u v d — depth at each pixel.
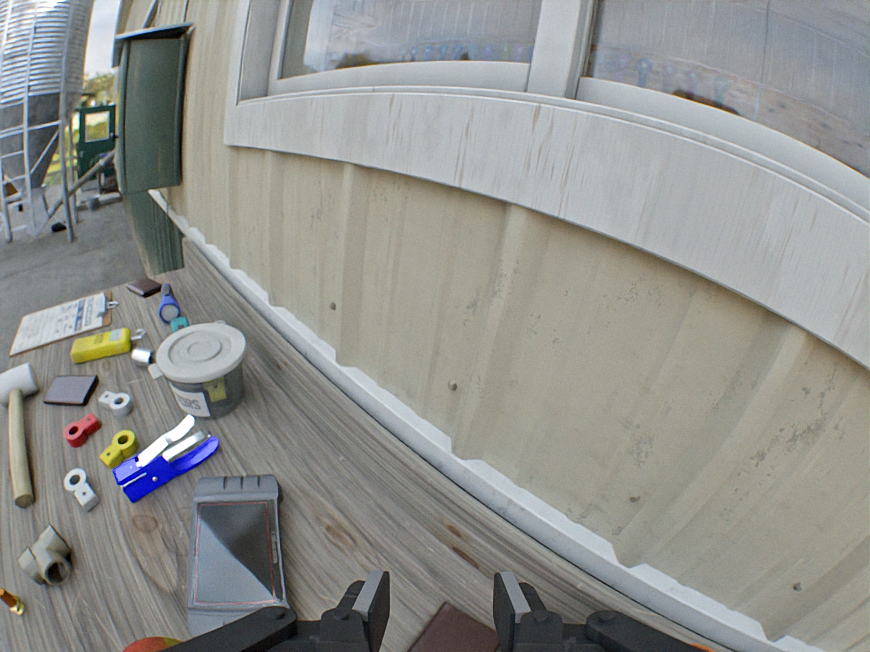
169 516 0.348
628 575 0.285
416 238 0.381
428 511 0.411
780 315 0.163
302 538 0.383
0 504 0.213
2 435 0.300
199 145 0.826
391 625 0.308
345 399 0.485
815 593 0.150
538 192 0.256
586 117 0.214
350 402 0.481
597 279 0.265
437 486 0.384
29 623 0.124
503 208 0.305
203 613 0.237
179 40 0.742
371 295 0.458
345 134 0.375
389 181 0.384
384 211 0.402
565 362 0.304
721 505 0.229
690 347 0.230
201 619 0.230
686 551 0.258
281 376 0.596
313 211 0.498
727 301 0.204
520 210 0.275
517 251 0.288
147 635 0.207
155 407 0.498
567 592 0.297
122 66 0.645
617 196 0.218
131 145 0.801
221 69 0.629
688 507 0.235
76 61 2.223
